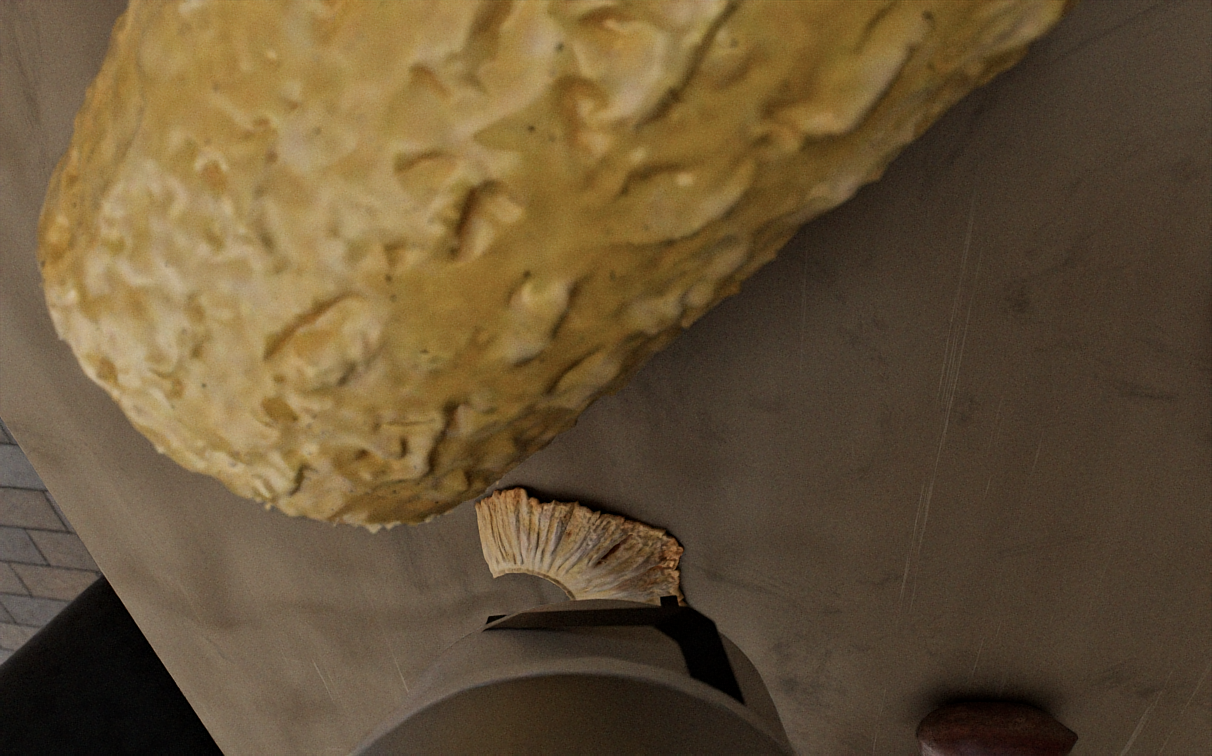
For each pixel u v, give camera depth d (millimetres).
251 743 311
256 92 65
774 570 199
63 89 159
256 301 75
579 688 85
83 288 84
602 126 62
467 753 75
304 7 61
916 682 214
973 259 144
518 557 201
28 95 161
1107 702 205
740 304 158
